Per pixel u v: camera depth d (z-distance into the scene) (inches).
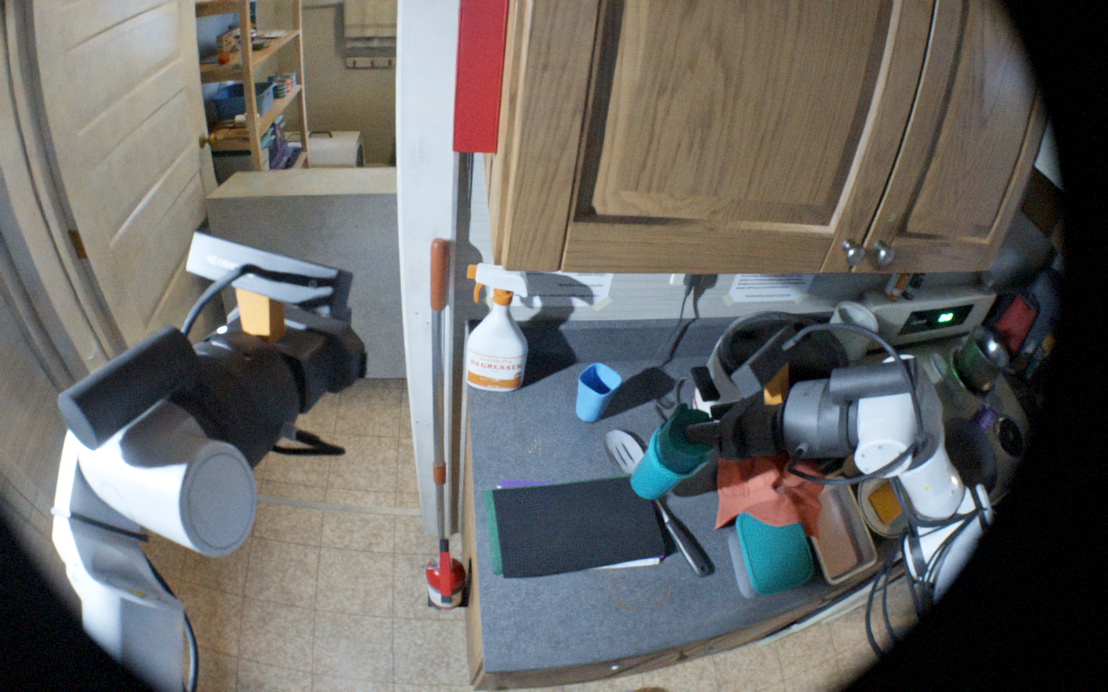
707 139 17.04
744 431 19.39
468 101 18.56
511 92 16.52
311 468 66.78
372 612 49.76
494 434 34.55
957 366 41.32
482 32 17.05
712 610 23.08
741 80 15.74
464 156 30.69
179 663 6.25
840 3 13.82
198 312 11.47
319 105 124.10
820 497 29.12
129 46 43.39
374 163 135.06
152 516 7.15
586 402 34.47
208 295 11.19
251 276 12.57
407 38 25.79
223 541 7.90
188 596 45.06
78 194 37.53
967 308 40.43
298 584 51.22
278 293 12.45
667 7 14.26
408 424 75.59
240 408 10.52
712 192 18.34
